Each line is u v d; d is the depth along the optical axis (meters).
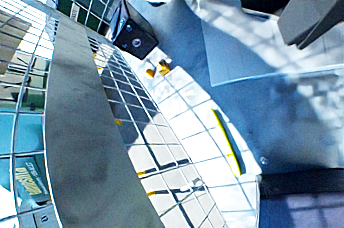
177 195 1.339
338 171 0.075
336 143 0.087
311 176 0.089
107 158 0.124
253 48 0.117
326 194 0.051
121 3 0.147
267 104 0.138
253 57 0.122
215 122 0.188
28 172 1.444
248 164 0.176
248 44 0.119
